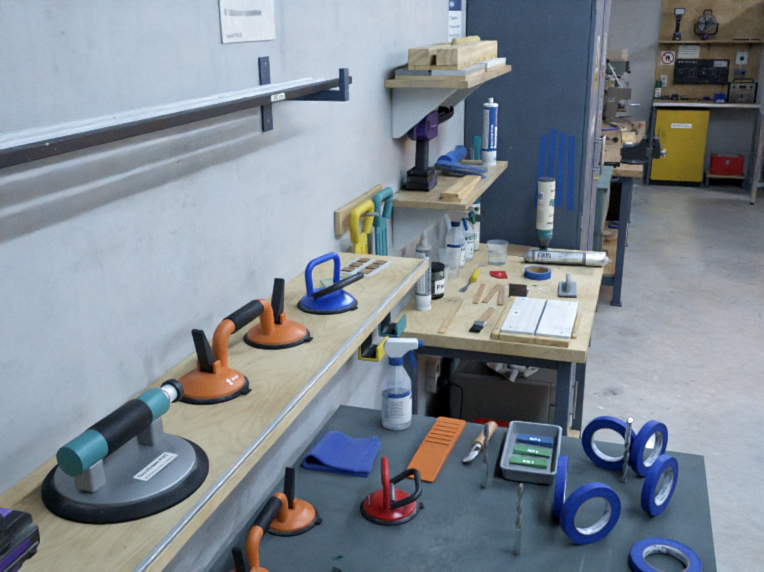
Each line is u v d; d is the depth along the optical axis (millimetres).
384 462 1597
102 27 1063
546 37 3053
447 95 2243
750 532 2906
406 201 2306
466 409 3014
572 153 3155
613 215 6524
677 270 5858
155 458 985
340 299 1539
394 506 1560
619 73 7166
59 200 1013
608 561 1451
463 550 1486
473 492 1666
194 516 910
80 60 1028
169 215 1255
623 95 6783
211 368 1205
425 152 2420
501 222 3332
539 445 1835
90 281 1085
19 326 965
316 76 1764
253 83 1485
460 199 2275
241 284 1508
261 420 1124
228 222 1439
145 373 1229
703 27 8358
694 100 8554
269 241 1608
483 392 2970
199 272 1357
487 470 1668
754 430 3611
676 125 8447
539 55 3081
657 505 1565
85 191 1059
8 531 768
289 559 1468
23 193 952
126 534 879
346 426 1941
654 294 5367
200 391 1179
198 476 973
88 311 1086
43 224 989
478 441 1816
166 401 1020
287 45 1610
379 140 2226
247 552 1393
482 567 1440
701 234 6793
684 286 5515
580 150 3143
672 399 3911
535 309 2501
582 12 2986
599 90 3602
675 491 1659
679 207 7741
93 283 1091
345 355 1355
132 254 1171
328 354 1340
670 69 8693
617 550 1480
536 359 2359
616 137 5851
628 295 5356
